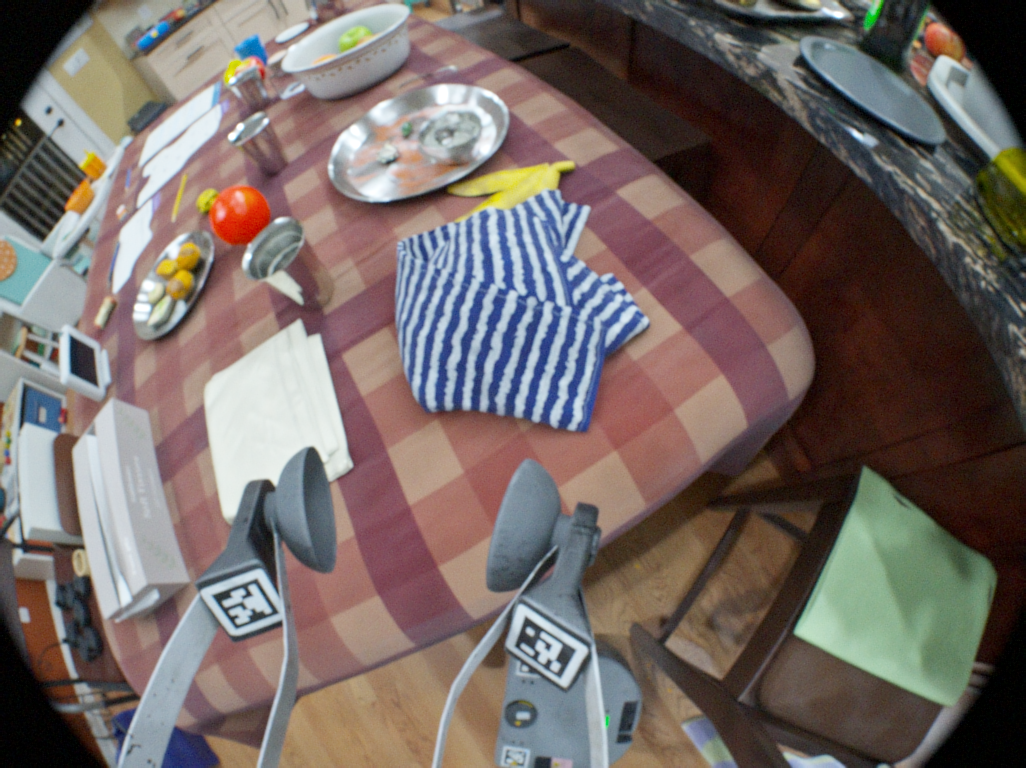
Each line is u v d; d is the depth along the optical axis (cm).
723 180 65.9
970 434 33.1
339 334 37.3
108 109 134.6
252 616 7.8
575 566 8.5
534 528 9.5
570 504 28.1
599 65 69.1
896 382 46.9
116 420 32.0
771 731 31.0
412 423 33.2
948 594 27.7
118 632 27.8
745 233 67.6
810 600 33.5
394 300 37.7
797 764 21.3
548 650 7.6
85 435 31.9
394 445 32.8
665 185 37.5
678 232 34.8
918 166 17.6
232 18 137.5
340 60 44.7
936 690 22.4
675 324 32.5
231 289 42.2
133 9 101.2
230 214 37.8
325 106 54.3
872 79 20.7
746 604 84.4
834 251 49.6
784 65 22.3
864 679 27.5
